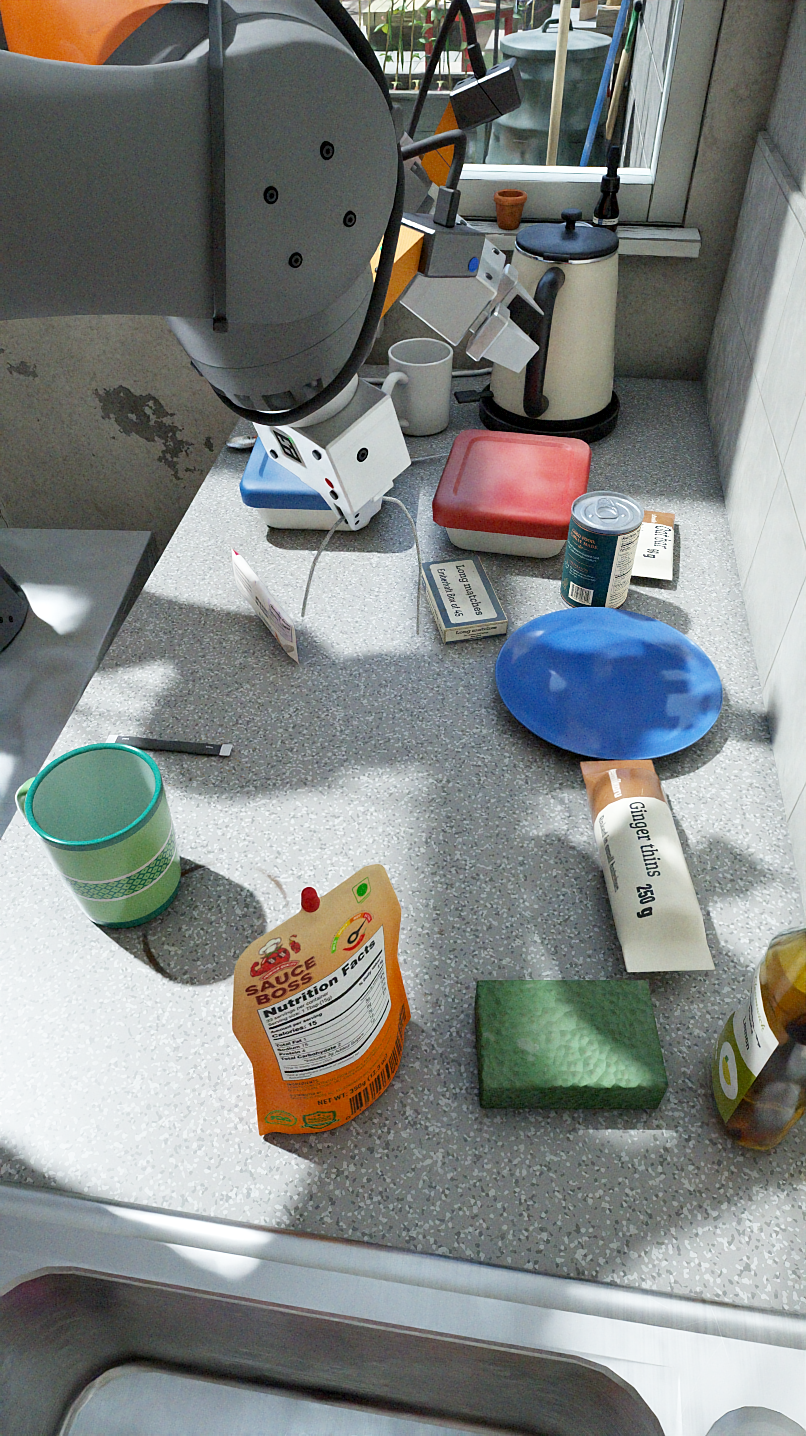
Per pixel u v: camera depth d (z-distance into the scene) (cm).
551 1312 47.7
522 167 117.2
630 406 119.8
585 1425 51.9
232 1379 59.8
